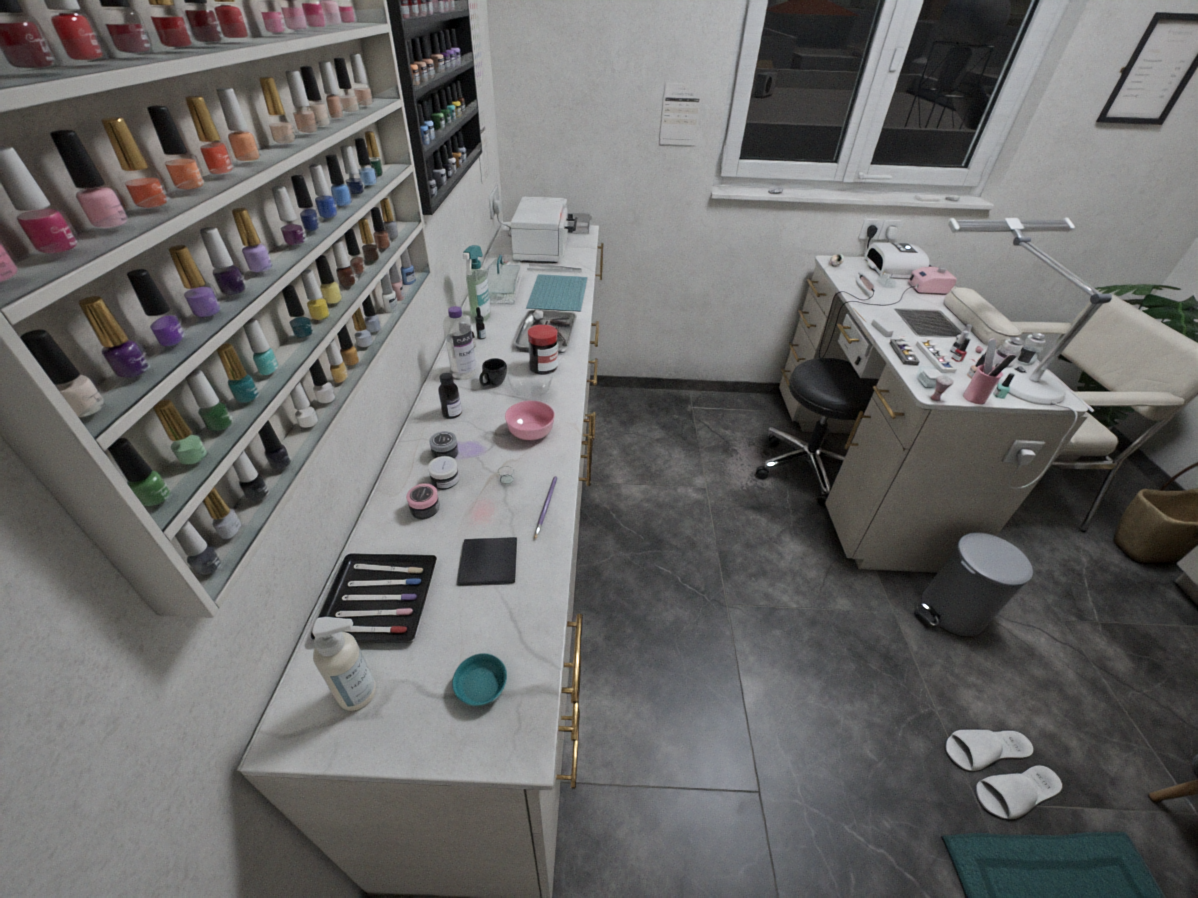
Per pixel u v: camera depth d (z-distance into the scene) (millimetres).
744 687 1733
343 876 1092
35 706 467
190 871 662
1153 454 2542
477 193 1951
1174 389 1856
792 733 1630
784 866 1382
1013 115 2210
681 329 2771
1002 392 1614
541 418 1302
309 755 740
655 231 2460
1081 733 1654
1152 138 2160
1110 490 2481
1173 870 1398
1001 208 2347
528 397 1390
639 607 1944
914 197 2366
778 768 1555
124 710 557
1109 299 1439
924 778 1546
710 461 2554
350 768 729
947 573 1854
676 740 1605
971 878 1366
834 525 2181
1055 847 1422
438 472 1109
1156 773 1574
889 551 2026
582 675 1747
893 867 1386
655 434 2696
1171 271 2496
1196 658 1855
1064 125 2142
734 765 1558
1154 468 2525
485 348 1568
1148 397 1840
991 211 2356
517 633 887
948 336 1919
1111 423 2280
